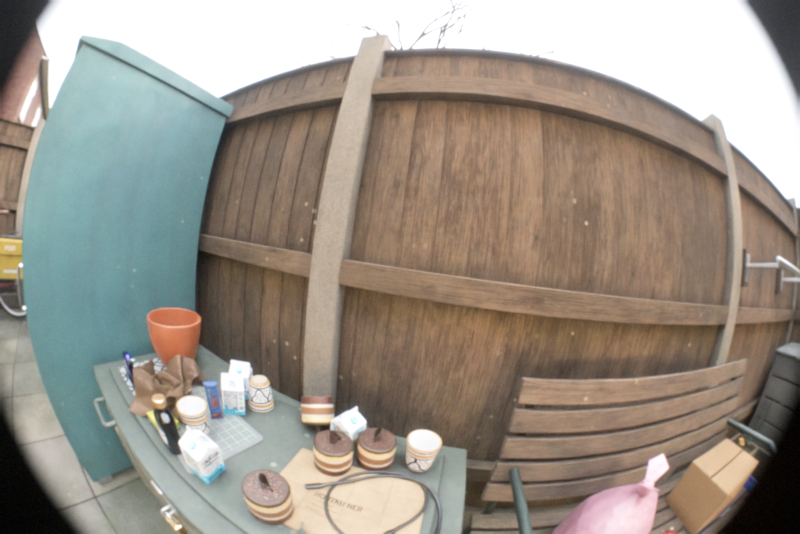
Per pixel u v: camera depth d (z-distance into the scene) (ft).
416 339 2.173
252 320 2.684
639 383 1.148
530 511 1.617
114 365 1.207
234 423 1.406
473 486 1.921
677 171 1.481
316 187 2.502
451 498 1.098
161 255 2.128
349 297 2.355
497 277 2.025
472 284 1.937
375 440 1.401
